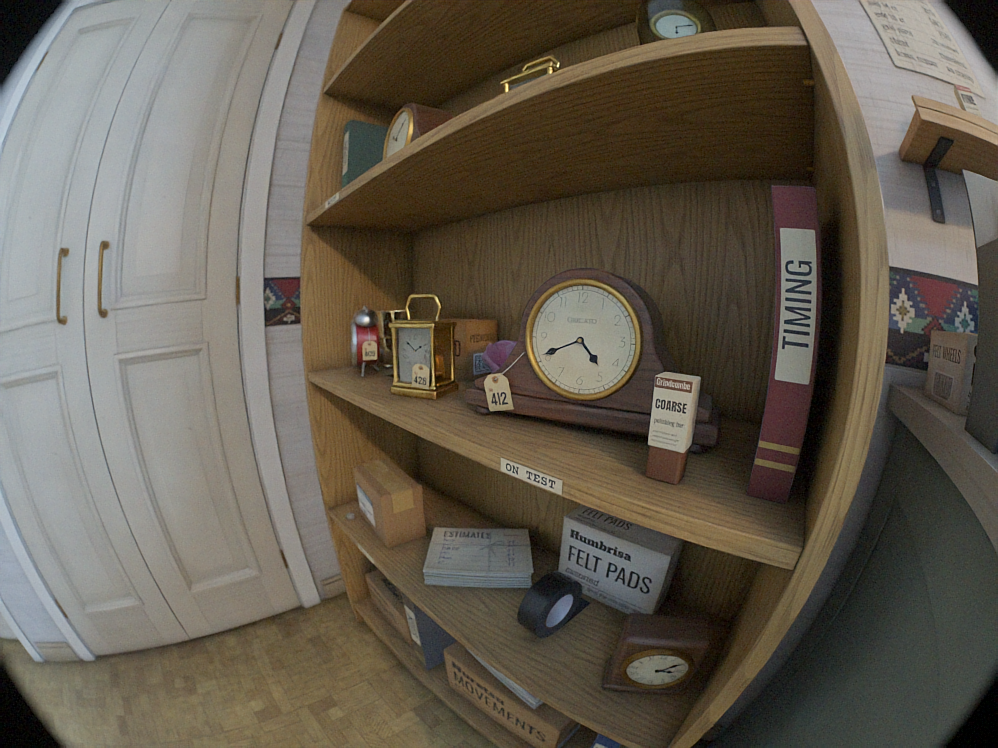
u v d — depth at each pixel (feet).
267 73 2.002
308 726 1.585
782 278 0.656
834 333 0.687
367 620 2.669
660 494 0.831
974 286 0.499
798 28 0.310
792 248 0.623
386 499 2.161
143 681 1.152
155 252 1.776
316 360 2.463
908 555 0.475
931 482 0.464
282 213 2.503
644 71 0.636
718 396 1.465
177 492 2.093
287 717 1.603
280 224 2.514
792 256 0.628
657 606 1.571
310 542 3.061
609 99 0.805
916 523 0.486
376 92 2.136
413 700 2.097
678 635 1.046
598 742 1.082
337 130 2.190
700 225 1.400
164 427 2.012
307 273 2.305
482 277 2.393
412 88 2.149
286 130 2.304
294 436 2.895
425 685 2.246
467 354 2.162
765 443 0.730
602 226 1.745
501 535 2.243
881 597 0.531
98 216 1.287
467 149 1.225
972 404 0.318
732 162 1.064
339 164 2.285
